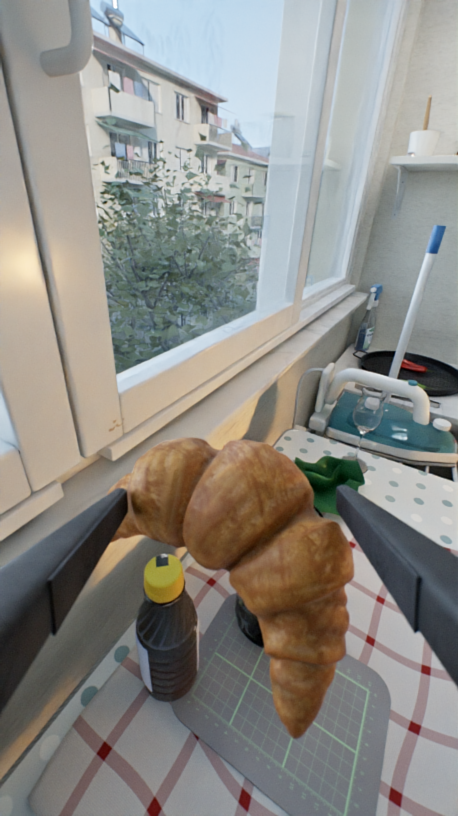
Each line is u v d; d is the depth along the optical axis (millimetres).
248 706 313
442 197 1113
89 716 303
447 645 78
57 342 288
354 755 288
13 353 250
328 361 1232
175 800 263
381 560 110
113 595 459
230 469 147
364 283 1331
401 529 113
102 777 272
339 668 342
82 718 302
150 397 403
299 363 915
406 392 632
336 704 317
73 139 243
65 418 306
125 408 371
